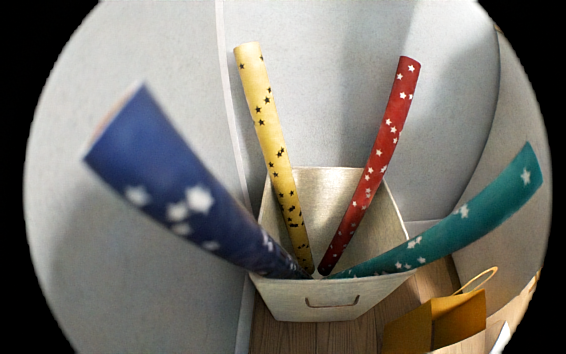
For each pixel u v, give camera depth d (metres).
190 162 0.087
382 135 0.330
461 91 0.281
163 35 0.120
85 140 0.068
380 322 0.440
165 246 0.173
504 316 0.211
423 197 0.522
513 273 0.165
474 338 0.254
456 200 0.523
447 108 0.323
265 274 0.213
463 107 0.307
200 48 0.204
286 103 0.371
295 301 0.303
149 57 0.114
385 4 0.198
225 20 0.248
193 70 0.202
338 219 0.521
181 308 0.182
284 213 0.432
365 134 0.405
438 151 0.407
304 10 0.237
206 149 0.275
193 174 0.089
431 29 0.204
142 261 0.132
